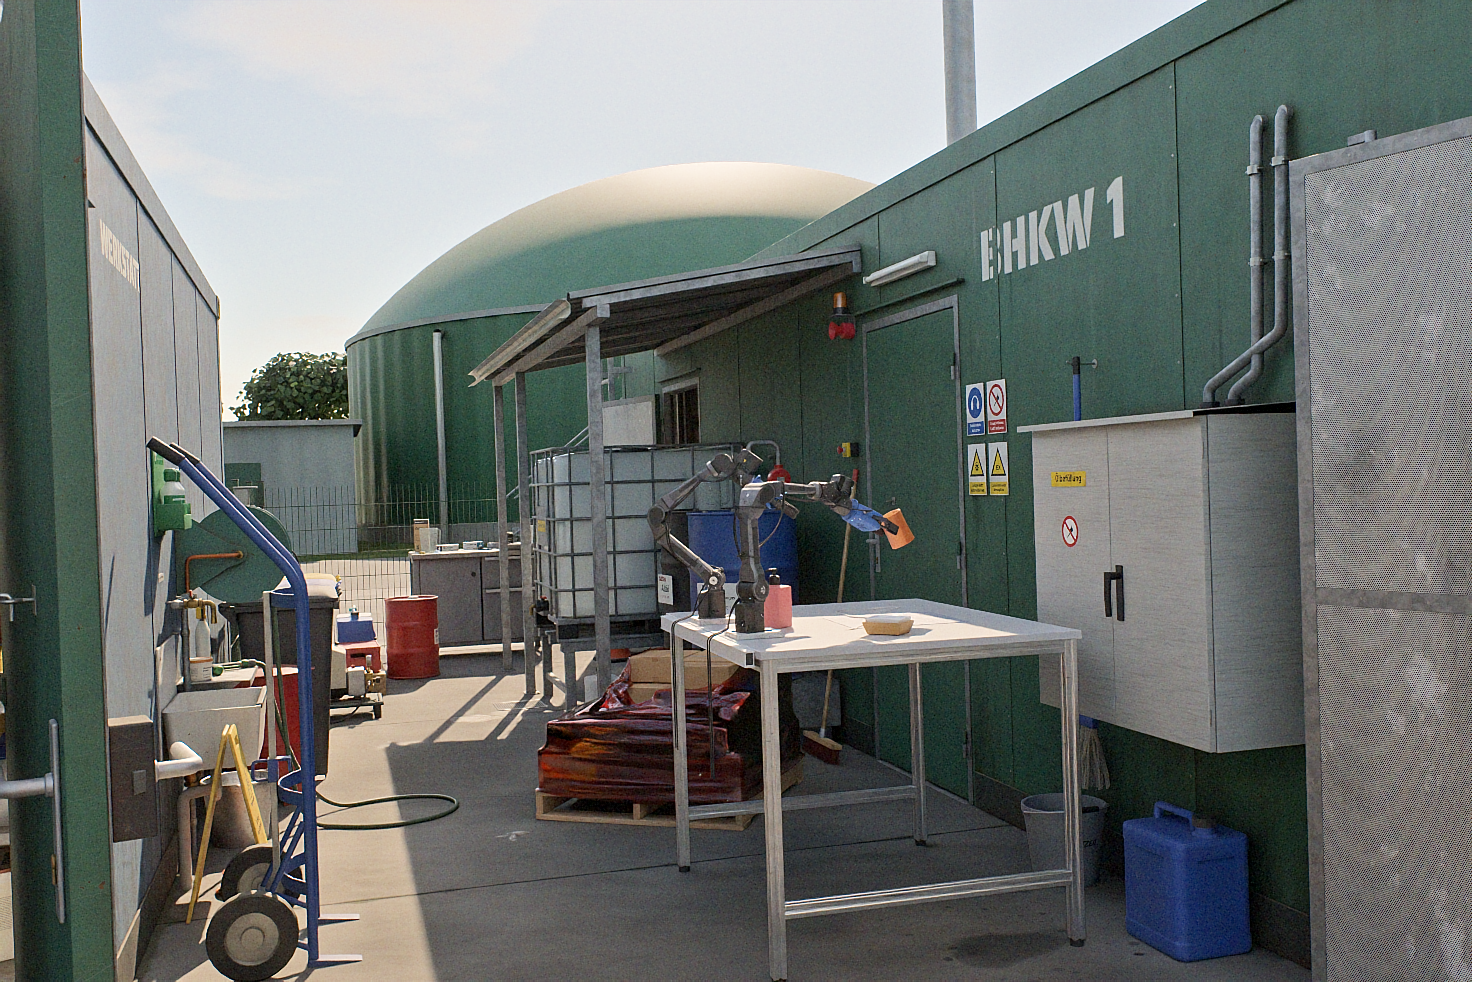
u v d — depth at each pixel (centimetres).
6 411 204.0
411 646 979.0
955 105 887.7
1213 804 400.8
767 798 362.5
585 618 793.6
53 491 143.7
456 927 421.8
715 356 898.1
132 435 426.3
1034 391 493.8
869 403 644.3
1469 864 291.5
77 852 144.4
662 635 806.6
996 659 529.7
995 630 391.6
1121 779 447.7
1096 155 448.9
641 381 1113.0
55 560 144.2
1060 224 472.2
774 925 362.7
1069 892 388.0
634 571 803.7
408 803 591.1
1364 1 331.9
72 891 144.1
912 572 603.5
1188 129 400.9
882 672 640.6
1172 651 363.8
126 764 148.5
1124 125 432.7
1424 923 300.7
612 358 1129.5
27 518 175.7
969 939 395.6
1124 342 437.0
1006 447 514.6
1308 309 320.2
